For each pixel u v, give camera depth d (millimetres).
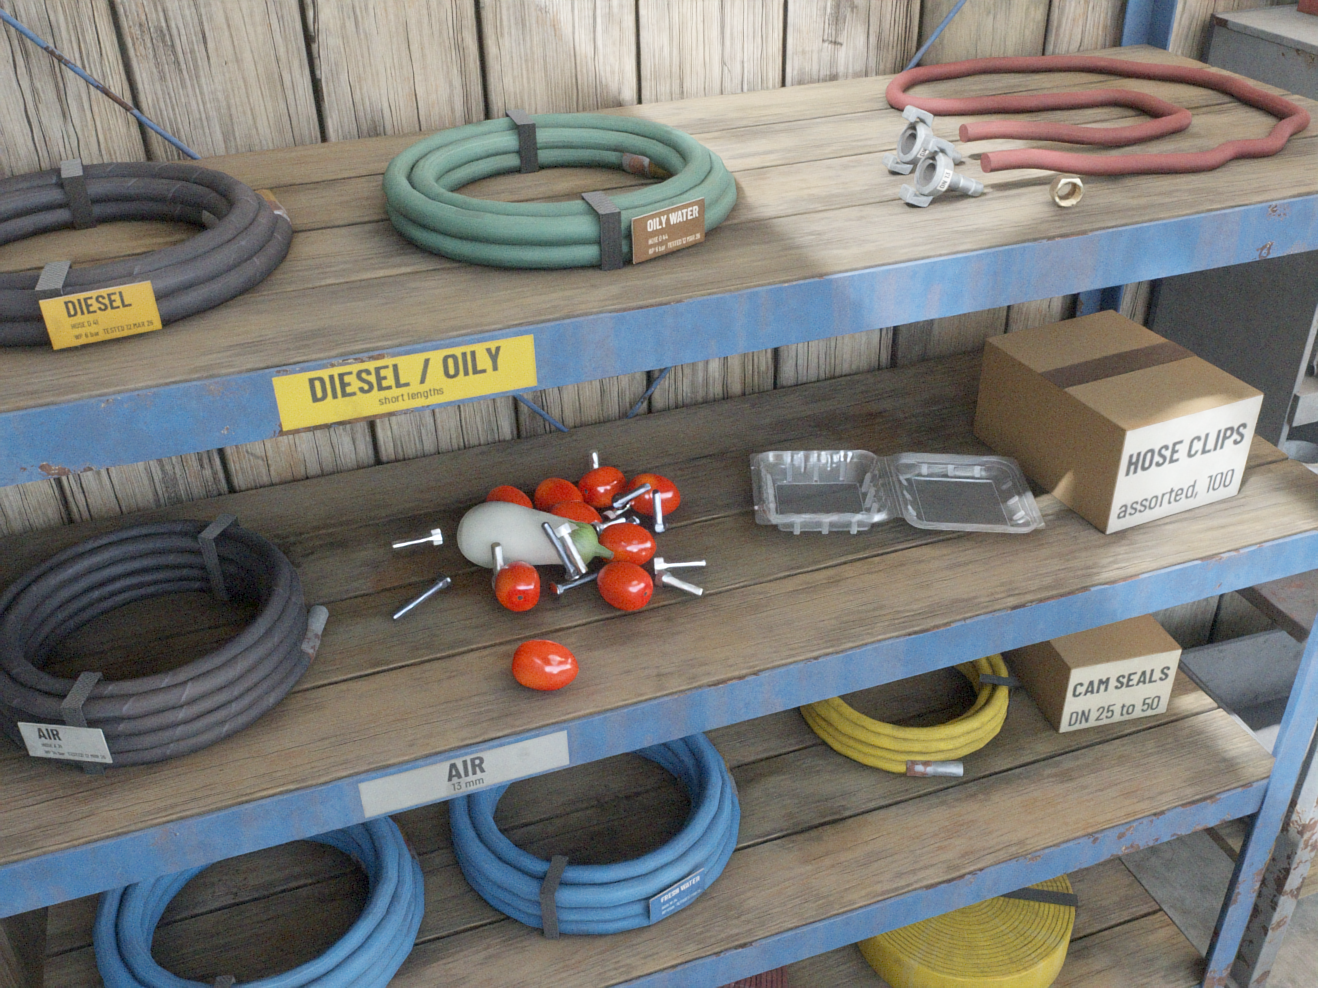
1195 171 1245
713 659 1285
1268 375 1746
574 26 1453
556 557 1388
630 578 1326
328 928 1525
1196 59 1763
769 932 1507
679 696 1246
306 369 943
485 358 987
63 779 1163
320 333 978
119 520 1530
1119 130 1305
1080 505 1483
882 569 1409
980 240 1109
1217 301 1810
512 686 1257
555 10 1437
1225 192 1197
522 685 1258
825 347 1800
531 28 1438
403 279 1065
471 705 1235
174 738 1170
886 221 1153
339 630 1339
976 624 1340
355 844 1589
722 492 1551
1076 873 2120
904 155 1252
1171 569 1404
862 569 1410
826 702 1763
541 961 1479
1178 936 2010
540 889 1478
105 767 1168
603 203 1064
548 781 1723
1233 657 2242
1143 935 2012
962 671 1878
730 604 1362
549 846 1626
